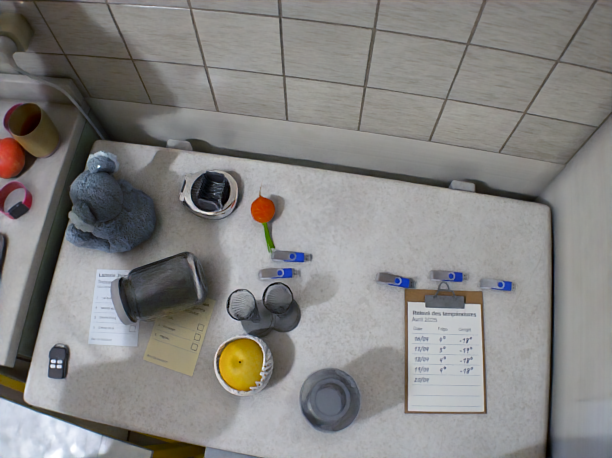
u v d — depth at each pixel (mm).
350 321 1004
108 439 1011
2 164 987
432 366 971
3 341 932
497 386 962
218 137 1202
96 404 945
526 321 1004
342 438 931
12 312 951
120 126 1219
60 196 1072
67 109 1104
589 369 845
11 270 980
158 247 1051
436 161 1148
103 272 1032
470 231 1067
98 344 983
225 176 1077
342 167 1246
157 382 962
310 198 1089
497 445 925
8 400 1032
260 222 1045
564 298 992
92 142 1185
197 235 1061
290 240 1058
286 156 1239
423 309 1008
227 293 1021
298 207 1082
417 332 993
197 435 930
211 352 982
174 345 985
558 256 1050
